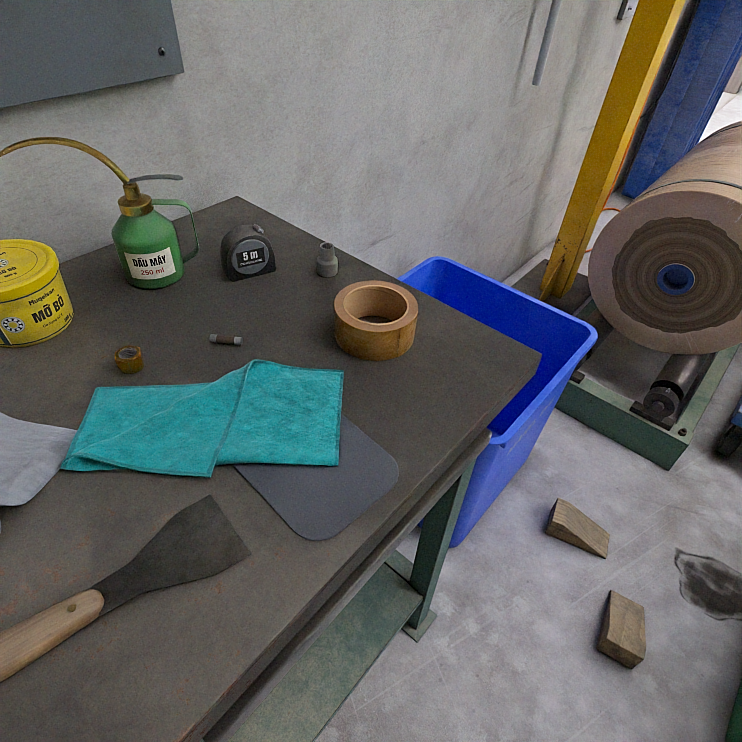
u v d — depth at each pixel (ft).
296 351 2.085
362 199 4.041
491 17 4.196
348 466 1.690
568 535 4.526
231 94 2.755
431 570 3.298
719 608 4.270
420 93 3.963
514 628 4.061
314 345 2.117
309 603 1.392
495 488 4.422
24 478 1.557
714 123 12.903
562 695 3.757
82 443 1.695
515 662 3.890
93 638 1.297
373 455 1.727
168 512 1.548
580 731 3.611
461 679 3.788
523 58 4.890
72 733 1.162
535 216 7.221
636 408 5.152
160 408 1.823
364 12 3.178
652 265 5.050
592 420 5.518
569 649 3.978
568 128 6.577
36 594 1.365
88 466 1.629
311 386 1.919
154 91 2.448
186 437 1.719
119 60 2.207
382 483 1.650
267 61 2.826
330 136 3.452
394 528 1.726
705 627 4.162
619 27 6.258
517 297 4.471
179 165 2.721
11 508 1.534
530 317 4.483
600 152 5.921
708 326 5.008
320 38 3.020
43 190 2.292
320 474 1.662
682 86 8.171
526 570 4.402
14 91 1.989
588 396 5.393
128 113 2.406
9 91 1.978
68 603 1.302
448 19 3.804
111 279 2.360
